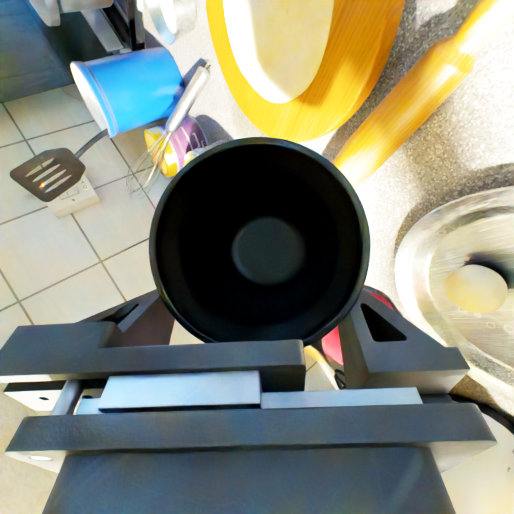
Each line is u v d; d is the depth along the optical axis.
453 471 0.284
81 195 0.545
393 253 0.327
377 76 0.220
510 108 0.187
